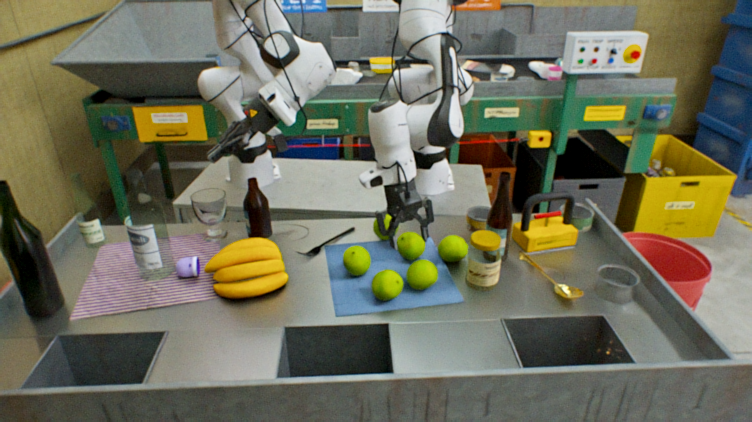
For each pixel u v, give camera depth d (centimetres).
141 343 104.3
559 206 287.6
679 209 292.5
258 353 98.3
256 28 365.3
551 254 128.2
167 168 335.1
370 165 187.5
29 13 256.1
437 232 138.0
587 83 256.3
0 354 98.4
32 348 99.8
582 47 230.3
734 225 315.1
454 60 116.7
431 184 164.9
